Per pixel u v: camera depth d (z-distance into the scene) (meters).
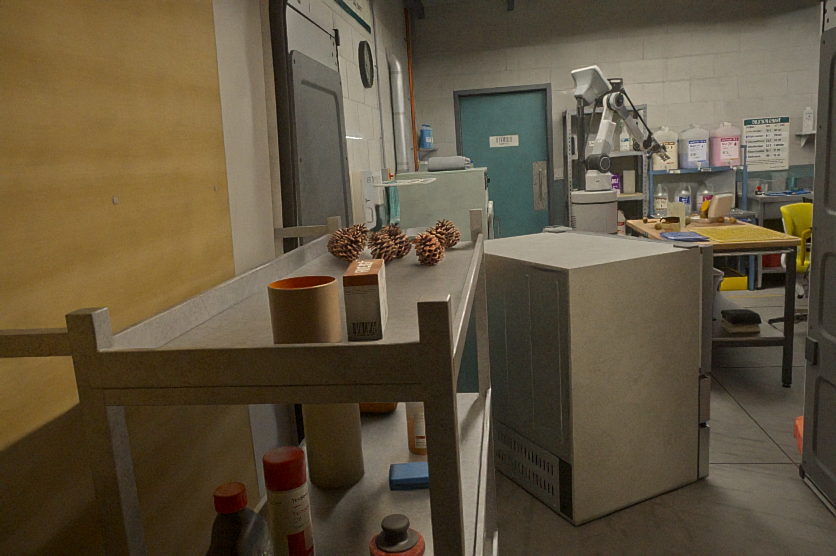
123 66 0.955
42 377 0.833
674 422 2.630
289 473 0.977
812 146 6.373
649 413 2.561
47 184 0.814
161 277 1.113
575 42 6.475
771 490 2.653
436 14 6.592
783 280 6.457
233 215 1.393
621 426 2.503
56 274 0.844
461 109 6.833
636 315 2.460
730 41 6.292
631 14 6.359
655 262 2.466
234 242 1.410
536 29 6.497
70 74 0.840
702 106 6.433
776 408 3.446
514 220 6.979
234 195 1.390
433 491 0.638
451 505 0.638
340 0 3.642
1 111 0.730
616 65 6.464
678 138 6.517
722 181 6.493
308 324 0.715
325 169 2.346
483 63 6.622
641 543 2.359
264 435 1.624
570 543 2.388
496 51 6.585
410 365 0.615
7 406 0.776
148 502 1.102
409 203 4.885
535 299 2.521
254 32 1.427
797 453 2.946
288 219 1.649
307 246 1.428
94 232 0.917
